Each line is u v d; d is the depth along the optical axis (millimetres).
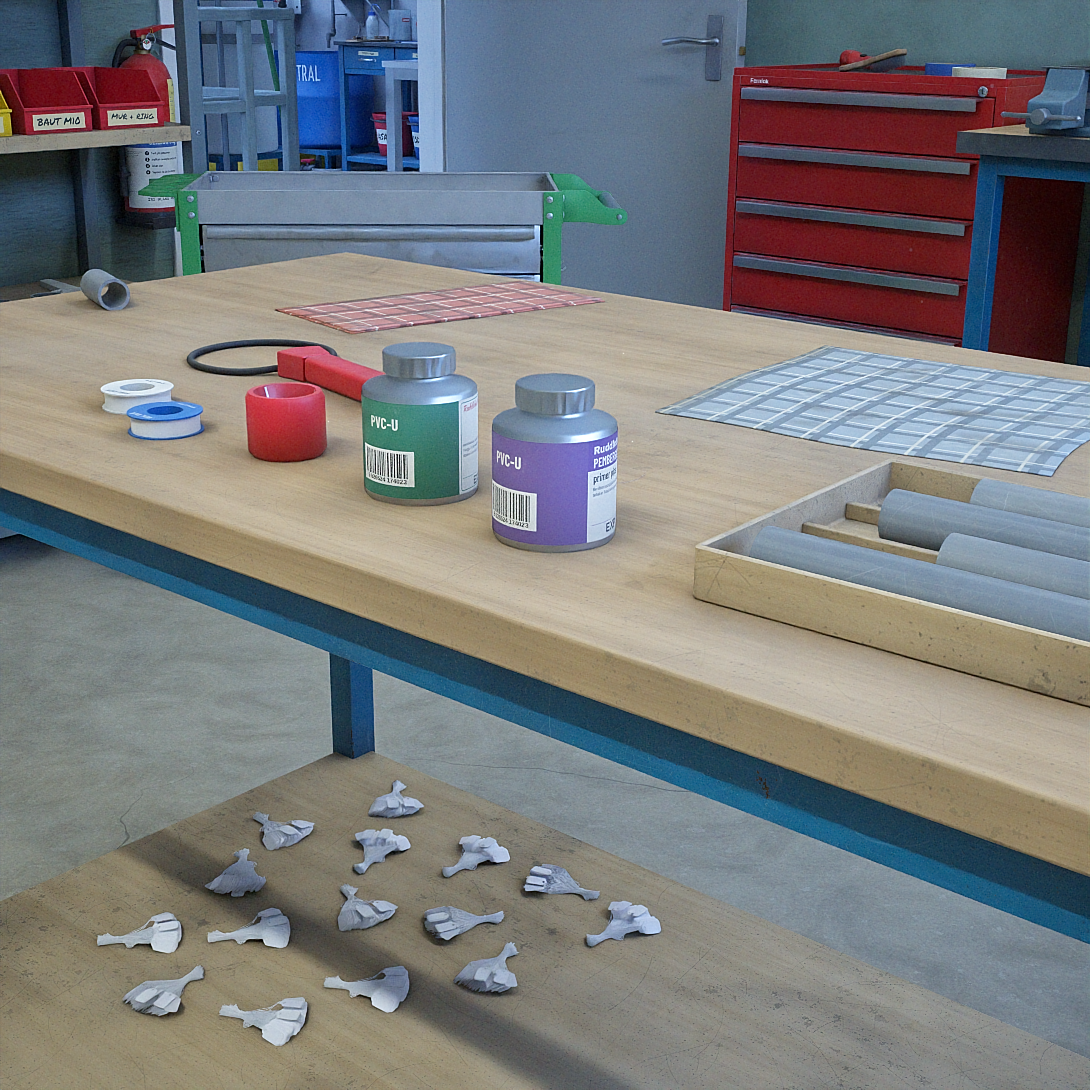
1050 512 893
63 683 2737
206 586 1015
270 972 1624
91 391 1269
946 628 753
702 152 3999
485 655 834
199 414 1147
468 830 1904
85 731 2560
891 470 994
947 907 2089
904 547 878
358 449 1115
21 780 2399
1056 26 3631
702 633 798
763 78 3634
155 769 2437
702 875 2159
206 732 2561
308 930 1697
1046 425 1191
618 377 1334
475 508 989
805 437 1151
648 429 1174
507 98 4326
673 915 1732
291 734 2557
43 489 1081
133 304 1624
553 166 4289
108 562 1084
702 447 1128
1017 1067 1491
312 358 1292
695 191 4039
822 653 775
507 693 857
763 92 3604
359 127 9828
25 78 3255
